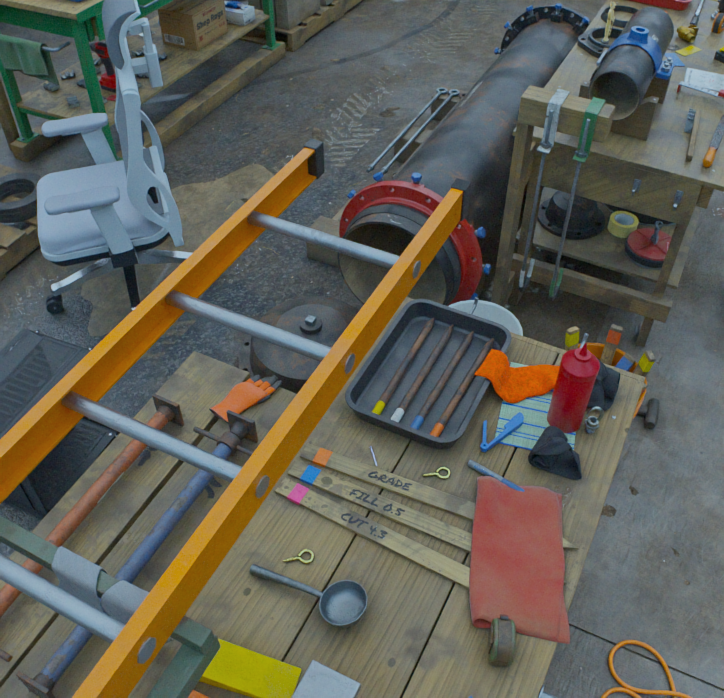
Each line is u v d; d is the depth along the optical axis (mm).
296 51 4839
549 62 3519
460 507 1535
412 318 1916
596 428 1662
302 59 4757
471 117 3097
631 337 3042
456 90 4153
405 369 1784
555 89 2806
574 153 2538
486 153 2959
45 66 3323
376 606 1394
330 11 5068
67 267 3316
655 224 2897
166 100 4375
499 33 5071
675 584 2294
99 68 3974
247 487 1178
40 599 1078
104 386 1420
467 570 1438
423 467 1613
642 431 2709
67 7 3191
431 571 1445
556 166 2600
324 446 1649
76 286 3228
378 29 5090
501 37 5025
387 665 1318
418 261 1601
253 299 3178
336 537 1494
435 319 1914
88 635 1899
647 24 2609
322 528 1508
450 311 1881
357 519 1513
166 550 2136
